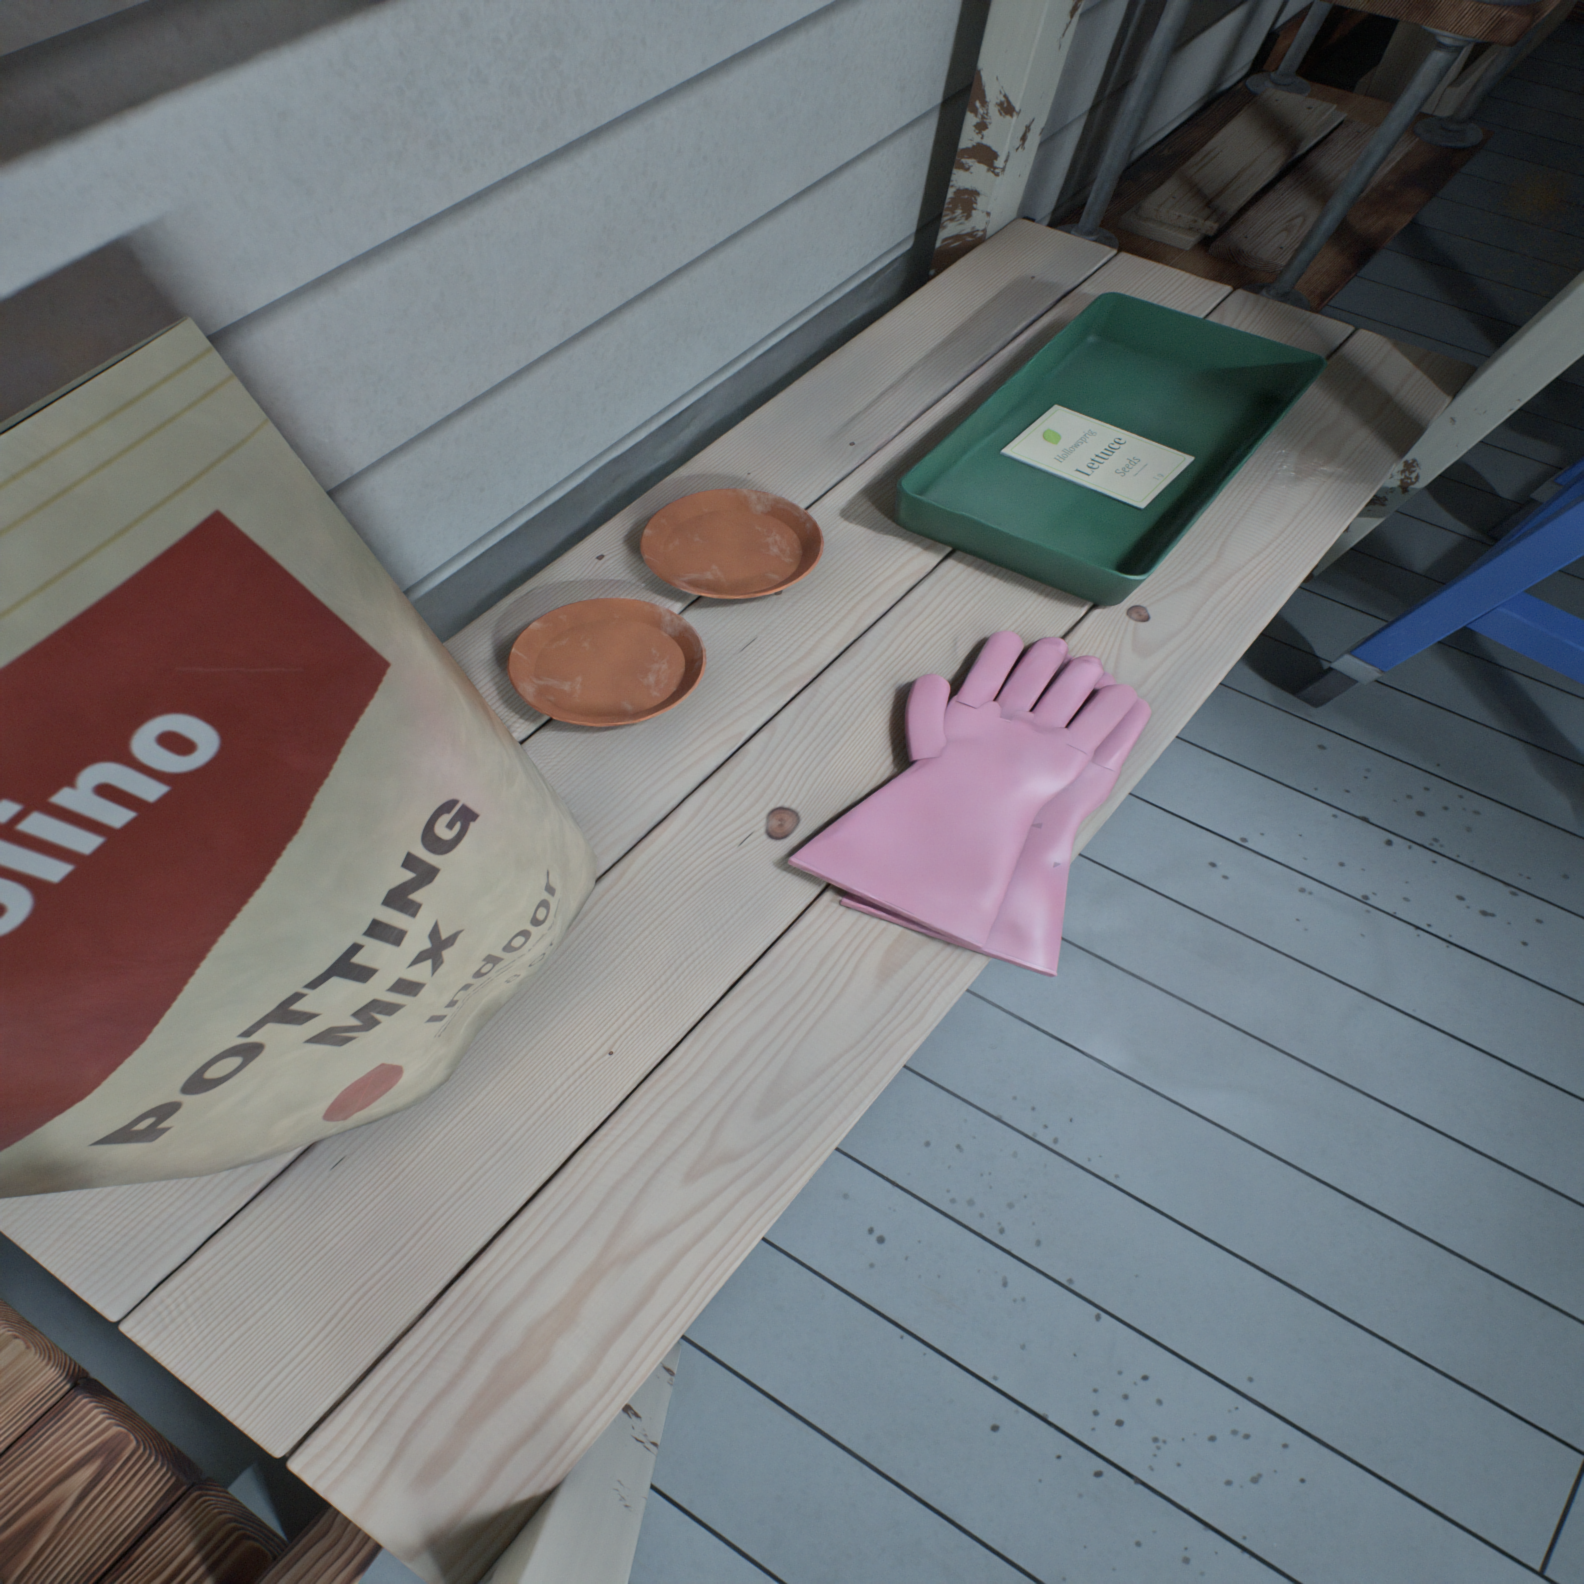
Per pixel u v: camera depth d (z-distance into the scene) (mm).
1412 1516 541
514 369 527
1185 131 1076
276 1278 388
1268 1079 658
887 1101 650
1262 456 624
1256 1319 588
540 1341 378
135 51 295
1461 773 779
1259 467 619
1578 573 884
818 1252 604
